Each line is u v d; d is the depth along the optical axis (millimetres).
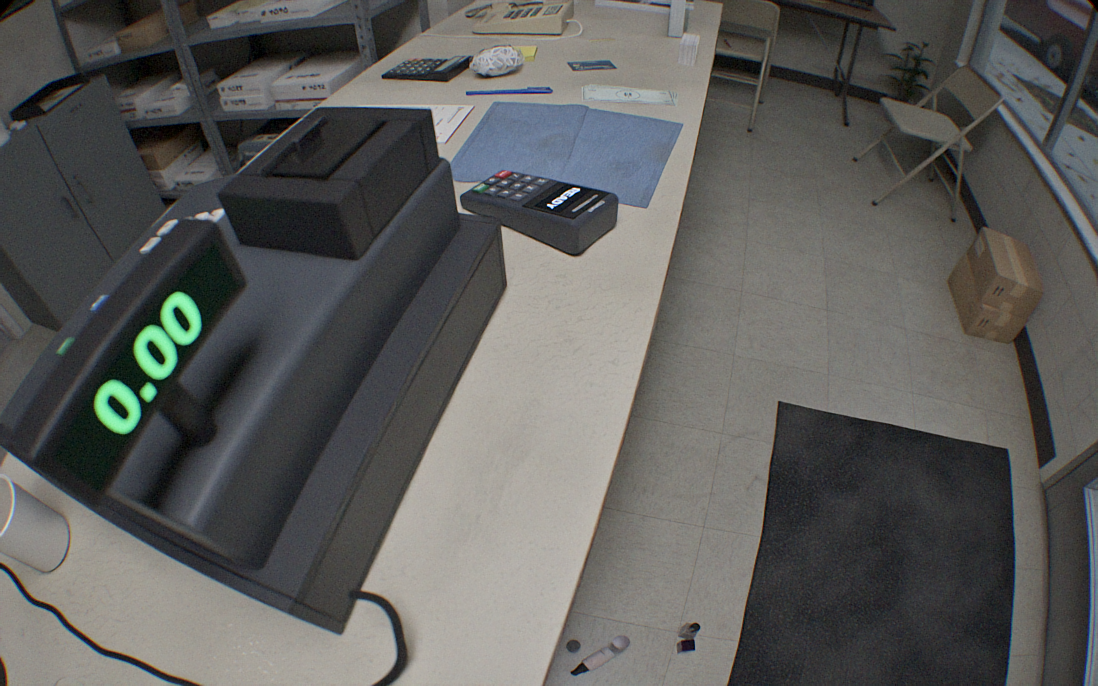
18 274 1518
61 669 334
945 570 1263
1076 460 1235
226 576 324
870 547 1334
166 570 419
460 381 551
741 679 1142
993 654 1075
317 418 371
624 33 1173
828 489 1451
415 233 447
